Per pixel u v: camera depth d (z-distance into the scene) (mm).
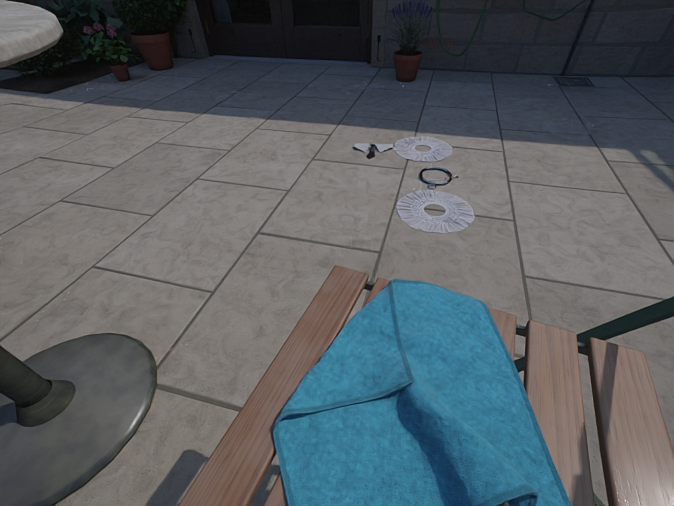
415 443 296
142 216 1359
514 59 2706
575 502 268
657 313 350
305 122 2068
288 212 1359
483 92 2432
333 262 1138
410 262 1130
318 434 305
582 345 383
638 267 1090
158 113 2240
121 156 1769
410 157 1682
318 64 3121
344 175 1572
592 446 708
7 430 720
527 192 1435
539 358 359
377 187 1487
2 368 641
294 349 374
